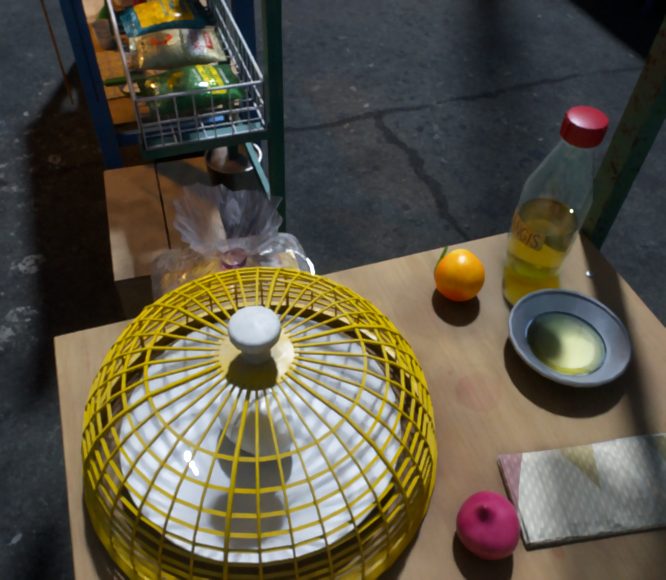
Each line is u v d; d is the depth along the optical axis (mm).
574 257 579
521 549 406
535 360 488
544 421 467
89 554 393
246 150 1367
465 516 393
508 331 521
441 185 1810
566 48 2354
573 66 2271
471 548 388
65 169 1790
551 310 522
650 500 425
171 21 1207
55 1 2433
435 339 512
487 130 1994
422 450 448
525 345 497
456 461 444
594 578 396
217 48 1176
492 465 443
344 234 1664
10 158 1811
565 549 407
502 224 1713
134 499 395
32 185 1740
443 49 2313
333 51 2272
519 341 493
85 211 1681
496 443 454
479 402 475
